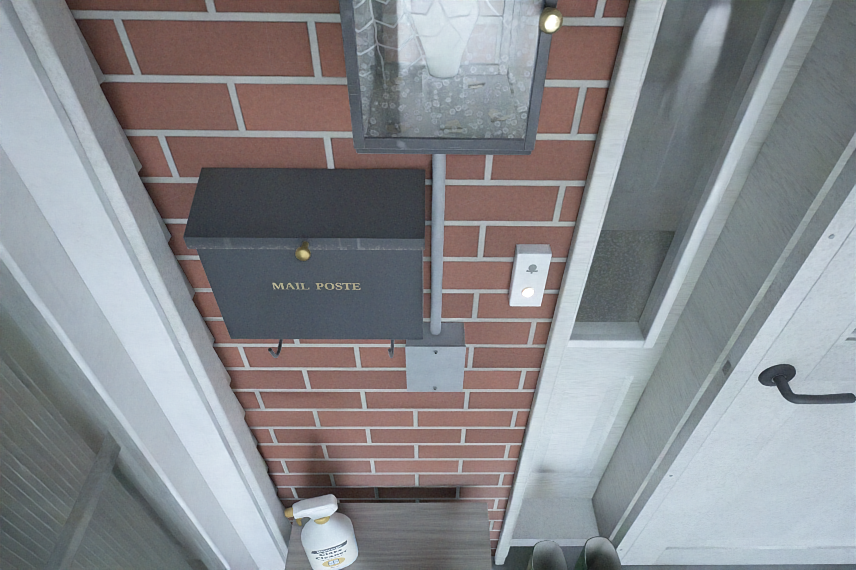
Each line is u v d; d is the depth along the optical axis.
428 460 1.256
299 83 0.629
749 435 1.131
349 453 1.230
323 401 1.084
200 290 0.863
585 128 0.673
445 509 1.284
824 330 0.898
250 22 0.582
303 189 0.688
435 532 1.246
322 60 0.611
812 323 0.886
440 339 0.895
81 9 0.571
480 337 0.950
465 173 0.716
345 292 0.735
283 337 0.799
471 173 0.717
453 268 0.835
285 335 0.796
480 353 0.982
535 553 1.397
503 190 0.736
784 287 0.831
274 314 0.764
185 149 0.688
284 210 0.671
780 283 0.840
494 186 0.731
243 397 1.071
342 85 0.632
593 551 1.426
